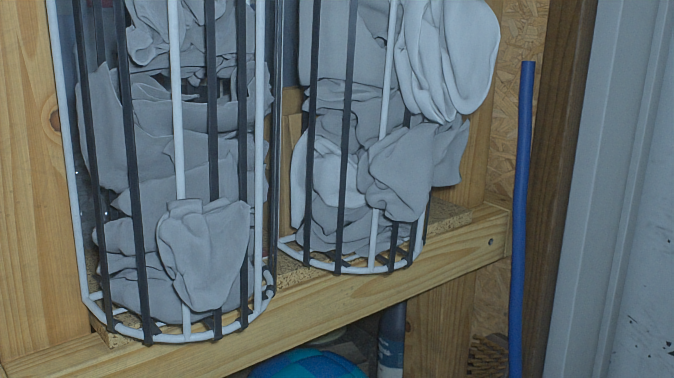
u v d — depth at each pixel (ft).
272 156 1.676
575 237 2.659
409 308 2.950
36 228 1.548
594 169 2.528
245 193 1.427
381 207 1.698
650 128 2.654
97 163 1.401
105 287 1.477
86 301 1.611
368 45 1.640
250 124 1.553
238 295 1.602
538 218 2.687
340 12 1.613
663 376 2.881
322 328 2.108
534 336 2.832
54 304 1.630
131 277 1.491
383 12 1.716
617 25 2.337
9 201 1.490
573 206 2.637
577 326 2.816
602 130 2.472
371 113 1.717
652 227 2.781
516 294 2.681
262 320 1.925
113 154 1.358
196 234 1.312
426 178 1.683
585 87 2.490
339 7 1.609
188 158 1.363
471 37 1.629
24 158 1.486
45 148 1.510
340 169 1.725
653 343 2.888
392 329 3.201
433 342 2.863
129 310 1.565
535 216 2.697
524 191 2.607
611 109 2.470
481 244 2.584
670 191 2.687
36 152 1.499
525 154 2.587
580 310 2.791
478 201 2.723
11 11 1.385
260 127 1.424
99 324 1.665
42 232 1.560
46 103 1.484
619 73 2.433
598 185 2.575
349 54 1.602
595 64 2.434
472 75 1.661
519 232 2.635
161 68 1.411
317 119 1.861
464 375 3.044
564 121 2.495
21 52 1.420
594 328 2.943
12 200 1.494
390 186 1.615
